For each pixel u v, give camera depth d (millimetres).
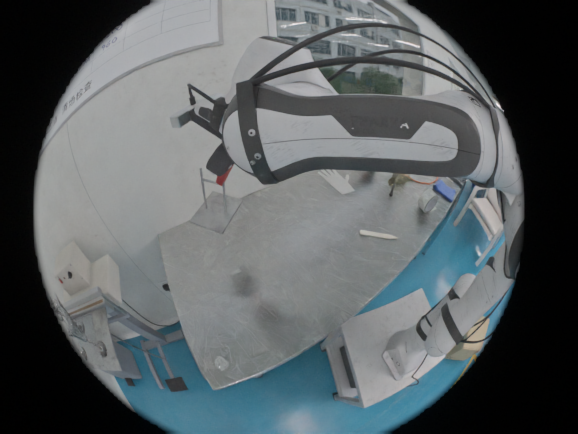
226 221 516
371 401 369
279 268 643
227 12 386
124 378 634
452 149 101
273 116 151
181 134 616
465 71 1920
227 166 345
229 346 457
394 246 668
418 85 1308
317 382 858
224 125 177
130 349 906
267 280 613
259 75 146
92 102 322
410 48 1070
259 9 423
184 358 961
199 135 657
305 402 754
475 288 213
